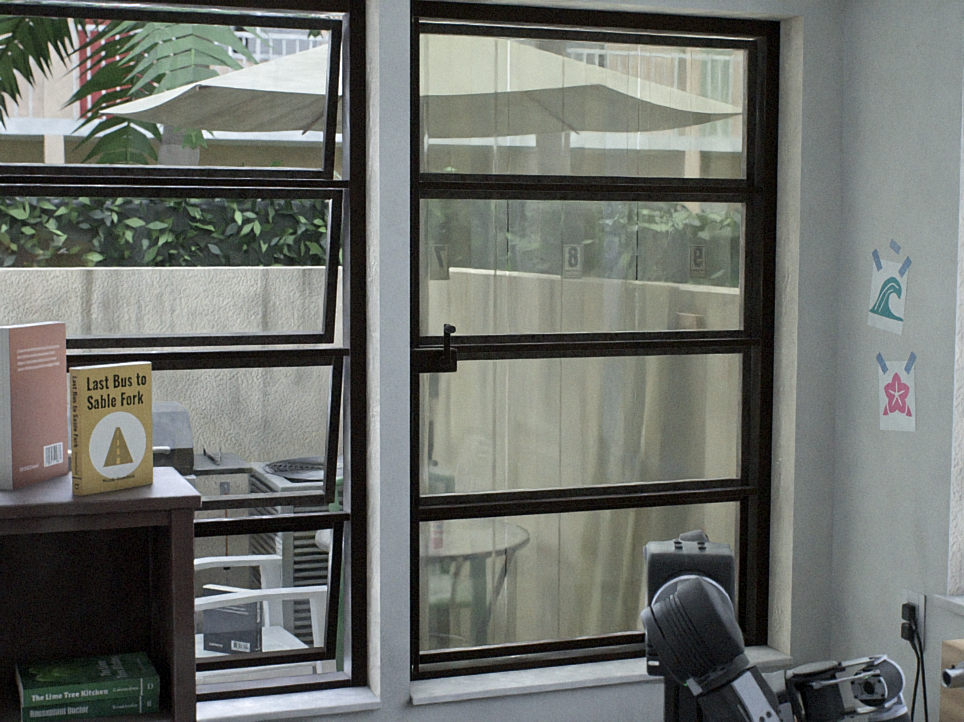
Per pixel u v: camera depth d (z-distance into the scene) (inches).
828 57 125.40
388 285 114.06
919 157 116.61
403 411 115.27
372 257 115.42
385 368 114.51
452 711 118.65
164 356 112.29
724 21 125.80
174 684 97.48
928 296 116.01
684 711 76.82
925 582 117.23
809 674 85.35
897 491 120.40
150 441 100.31
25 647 105.24
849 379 126.36
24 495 95.94
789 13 123.82
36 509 93.19
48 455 101.99
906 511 119.34
